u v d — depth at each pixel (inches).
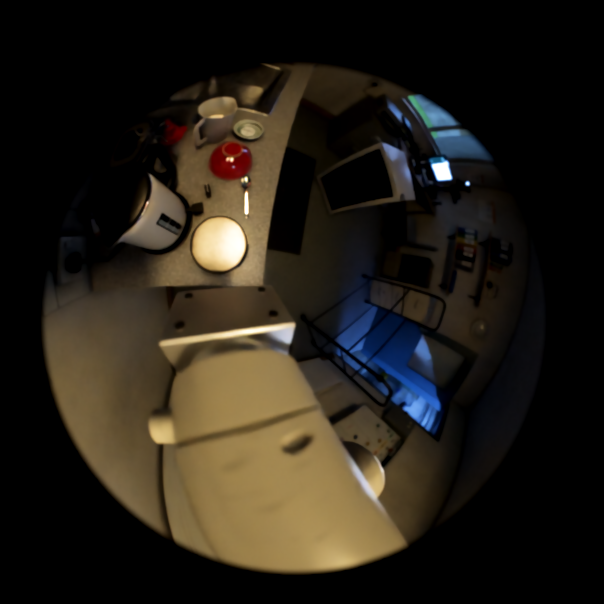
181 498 7.04
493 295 29.77
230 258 11.44
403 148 23.12
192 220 10.73
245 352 2.03
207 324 2.56
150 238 6.45
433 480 14.17
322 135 33.20
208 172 9.10
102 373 7.20
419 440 32.29
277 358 2.27
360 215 60.98
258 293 3.89
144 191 3.27
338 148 36.31
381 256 81.03
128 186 2.38
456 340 52.36
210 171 9.02
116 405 8.10
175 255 11.47
